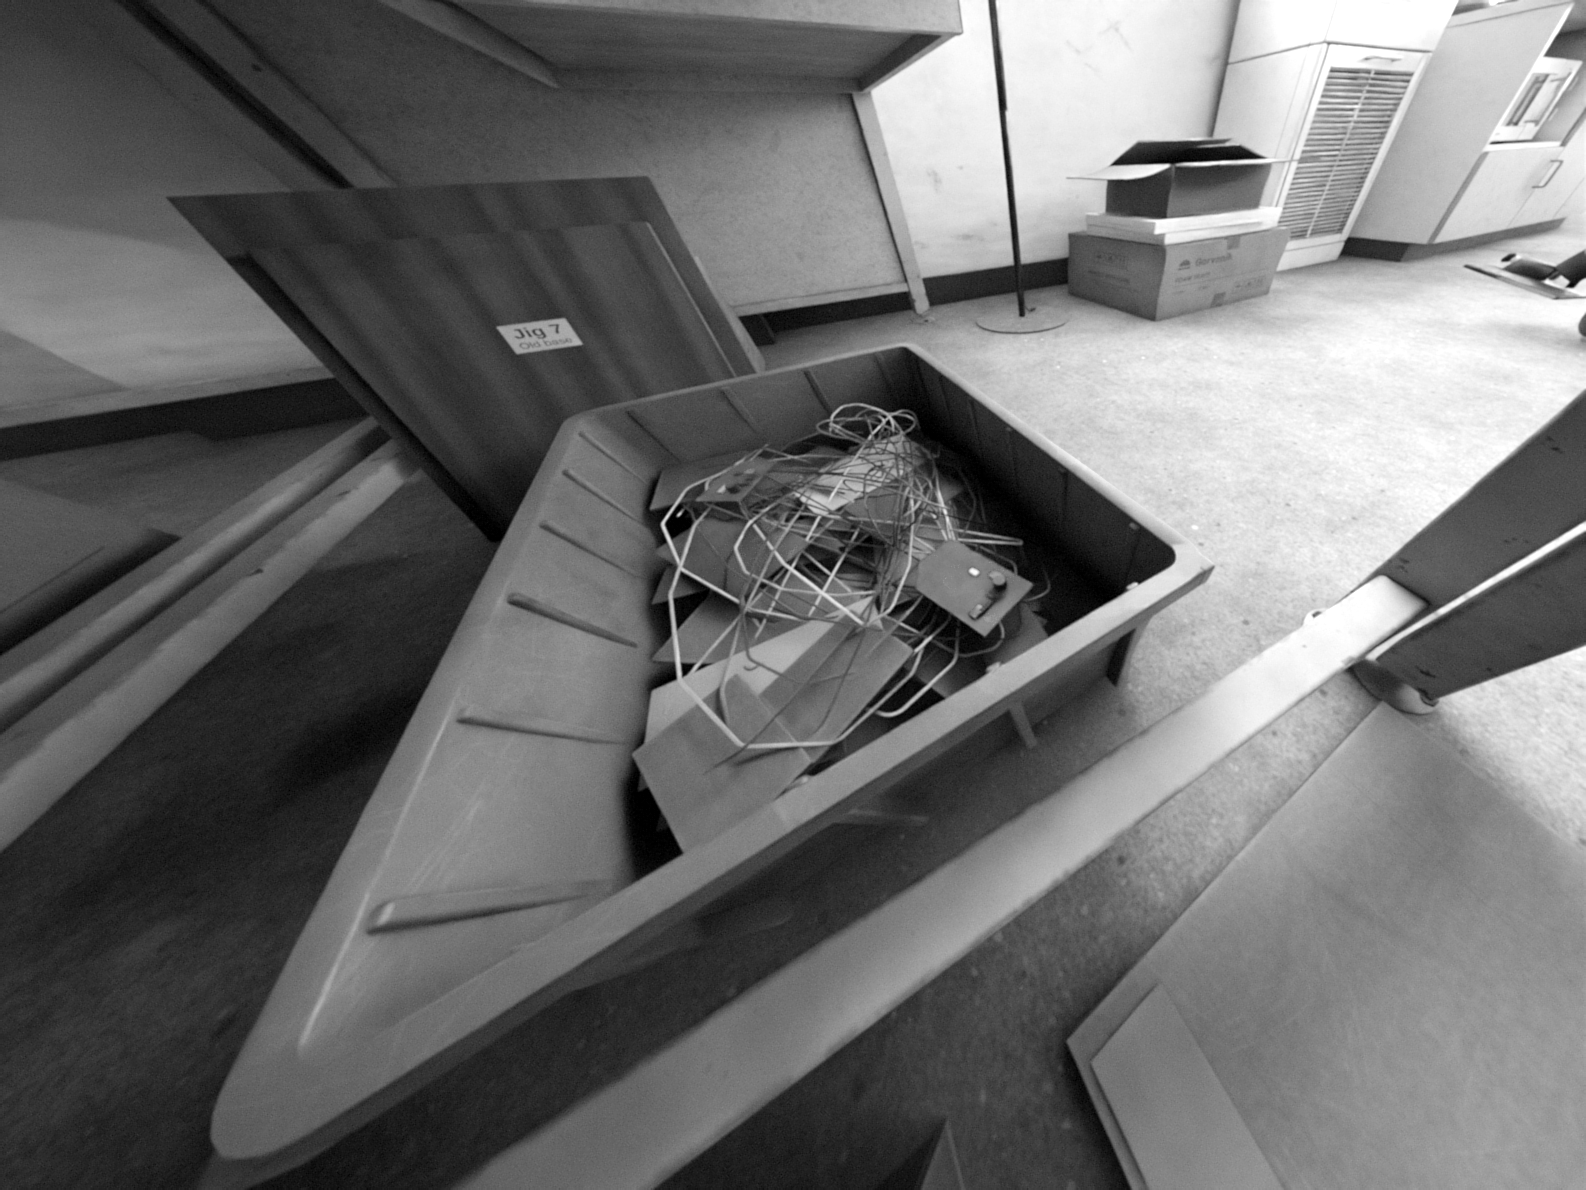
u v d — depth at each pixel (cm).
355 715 36.1
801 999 15.3
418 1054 11.1
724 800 21.7
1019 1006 22.2
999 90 82.8
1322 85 113.7
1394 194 153.5
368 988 12.7
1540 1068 19.8
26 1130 20.4
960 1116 19.7
